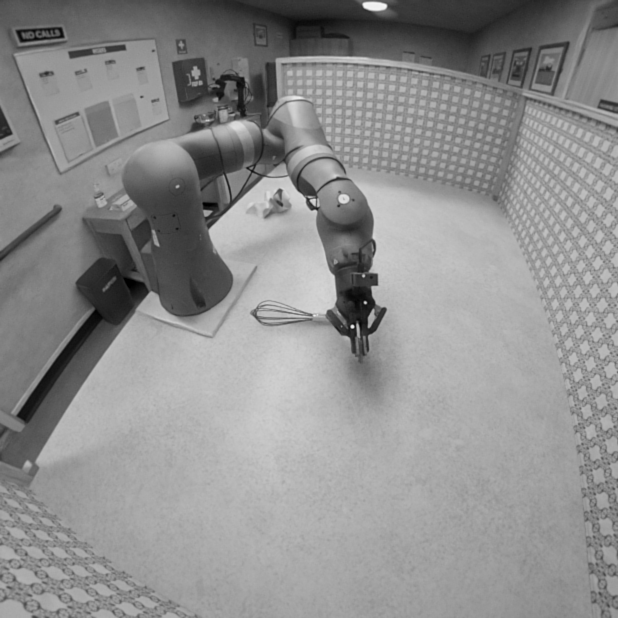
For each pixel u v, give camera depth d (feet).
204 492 1.529
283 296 2.725
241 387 2.076
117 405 1.908
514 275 2.961
